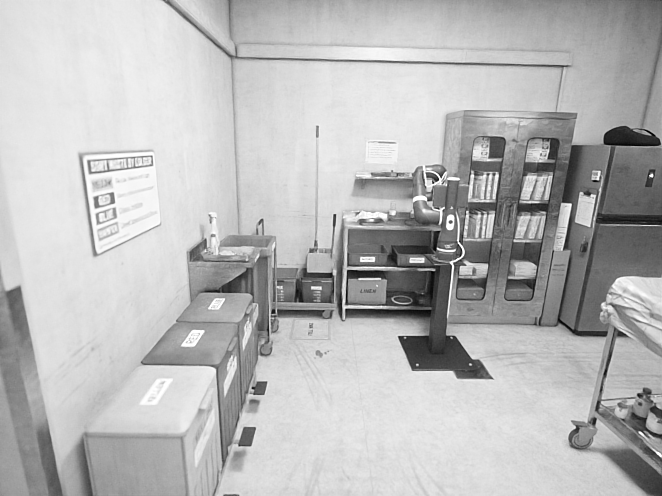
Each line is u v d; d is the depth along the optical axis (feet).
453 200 8.856
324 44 10.875
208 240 9.133
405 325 11.479
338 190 11.952
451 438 7.100
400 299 12.071
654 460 5.631
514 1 10.638
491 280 11.150
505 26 10.799
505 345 10.459
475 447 6.901
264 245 10.207
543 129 10.065
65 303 4.141
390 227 10.913
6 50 3.324
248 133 11.484
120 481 4.290
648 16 10.767
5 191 3.295
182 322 6.492
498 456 6.713
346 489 6.007
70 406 4.256
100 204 4.696
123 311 5.338
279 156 11.667
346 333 10.917
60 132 4.014
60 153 4.020
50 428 3.895
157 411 4.341
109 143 4.918
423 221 9.210
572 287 11.196
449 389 8.521
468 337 10.848
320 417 7.564
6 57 3.325
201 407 4.546
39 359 3.726
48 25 3.814
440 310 9.534
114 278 5.094
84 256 4.452
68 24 4.105
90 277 4.573
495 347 10.343
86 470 4.567
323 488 6.015
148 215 5.967
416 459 6.609
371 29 10.786
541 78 11.162
